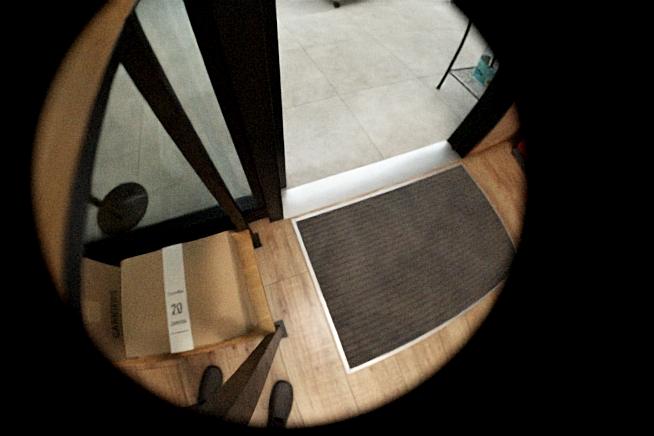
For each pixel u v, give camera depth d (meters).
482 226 0.827
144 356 0.467
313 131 1.147
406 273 0.769
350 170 1.013
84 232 0.076
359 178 0.984
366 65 1.424
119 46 0.144
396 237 0.839
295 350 0.675
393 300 0.727
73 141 0.055
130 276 0.517
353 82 1.335
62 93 0.053
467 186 0.927
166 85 0.239
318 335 0.694
